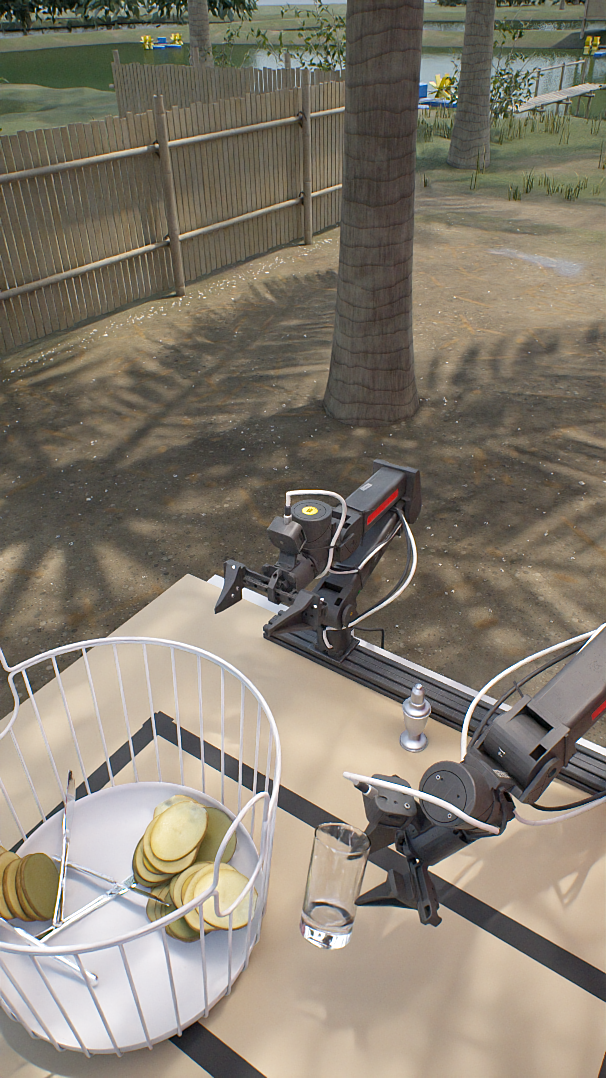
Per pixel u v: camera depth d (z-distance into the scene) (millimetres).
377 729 1252
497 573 2715
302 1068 860
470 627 2489
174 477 3308
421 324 4754
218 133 5175
